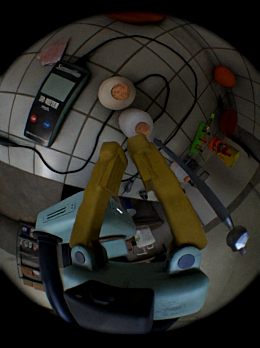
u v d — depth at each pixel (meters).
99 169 0.079
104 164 0.079
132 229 0.267
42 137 0.130
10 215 1.156
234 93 0.140
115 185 0.081
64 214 0.162
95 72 0.111
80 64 0.081
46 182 1.112
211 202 0.108
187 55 0.095
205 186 0.123
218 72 0.097
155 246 1.166
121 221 0.212
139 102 0.176
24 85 0.055
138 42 0.074
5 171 0.662
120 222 0.206
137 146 0.072
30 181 0.985
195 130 0.264
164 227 1.182
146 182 0.065
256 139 0.189
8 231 0.887
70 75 0.083
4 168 0.631
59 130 0.161
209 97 0.189
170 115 0.213
